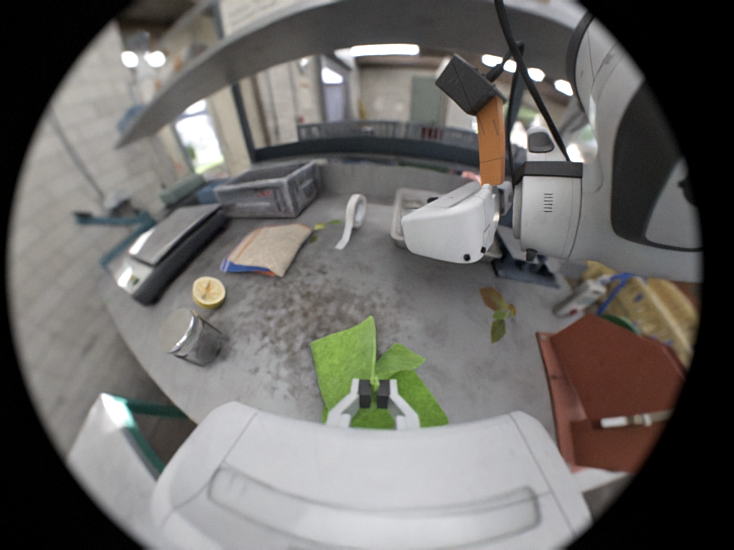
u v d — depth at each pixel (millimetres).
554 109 2139
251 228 444
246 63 218
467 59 2243
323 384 166
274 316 256
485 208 115
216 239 424
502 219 340
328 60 1652
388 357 184
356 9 108
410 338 226
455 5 76
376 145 502
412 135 471
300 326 245
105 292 289
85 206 273
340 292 285
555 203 78
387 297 275
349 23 142
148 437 472
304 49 218
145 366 172
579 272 206
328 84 4239
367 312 258
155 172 561
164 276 282
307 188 472
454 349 209
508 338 206
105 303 256
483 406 151
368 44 216
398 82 3207
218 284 268
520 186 107
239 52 167
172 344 140
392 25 144
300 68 1282
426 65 2641
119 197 386
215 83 261
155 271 260
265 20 109
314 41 191
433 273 305
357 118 3700
